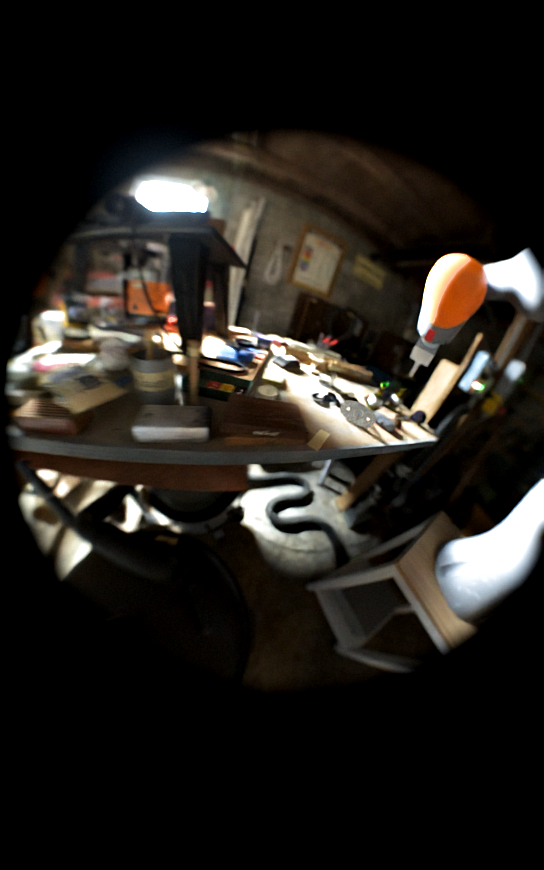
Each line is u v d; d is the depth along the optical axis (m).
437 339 0.312
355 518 1.014
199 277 0.357
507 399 1.650
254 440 0.254
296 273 1.695
